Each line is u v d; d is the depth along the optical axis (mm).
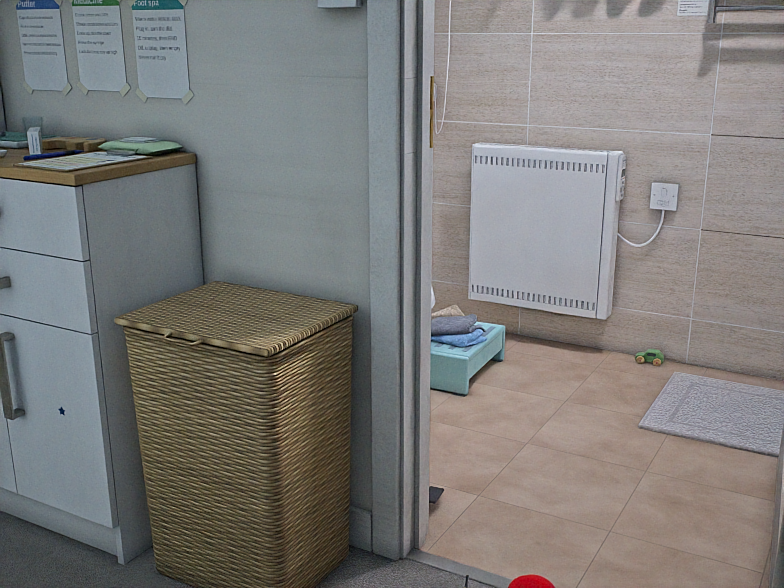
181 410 1698
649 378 2926
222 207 1929
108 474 1837
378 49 1620
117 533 1898
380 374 1814
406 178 1690
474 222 3187
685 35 2778
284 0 1711
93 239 1708
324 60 1702
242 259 1940
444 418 2630
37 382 1866
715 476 2287
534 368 3014
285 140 1798
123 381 1833
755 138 2756
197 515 1763
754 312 2896
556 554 1950
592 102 2978
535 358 3106
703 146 2839
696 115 2824
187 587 1839
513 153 3043
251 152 1849
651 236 2998
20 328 1846
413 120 1680
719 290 2933
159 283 1884
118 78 1978
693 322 3004
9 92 2173
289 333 1617
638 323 3102
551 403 2733
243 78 1809
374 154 1683
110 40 1960
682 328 3029
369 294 1794
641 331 3104
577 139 3037
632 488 2228
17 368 1888
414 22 1628
